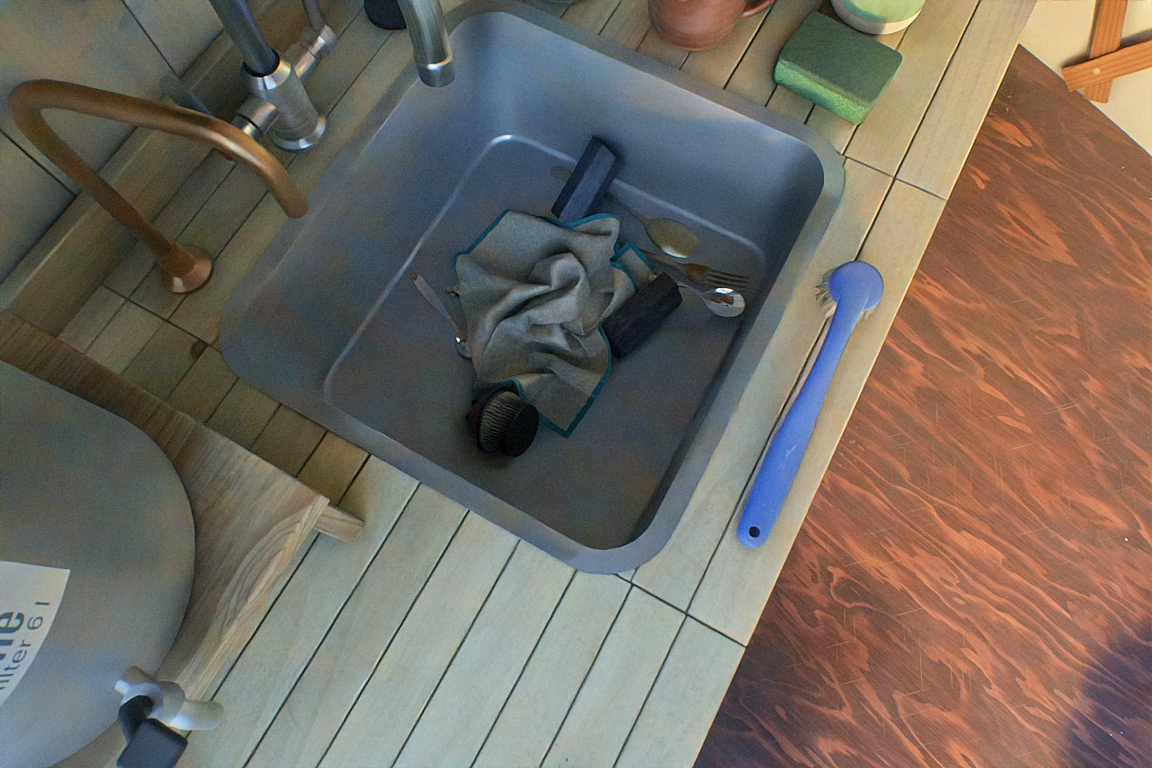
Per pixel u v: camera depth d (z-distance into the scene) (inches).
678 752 20.22
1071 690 53.29
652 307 30.18
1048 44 69.85
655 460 29.79
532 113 32.86
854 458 58.84
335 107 27.12
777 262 30.09
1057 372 60.98
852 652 54.24
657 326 31.65
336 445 23.05
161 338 24.25
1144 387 60.50
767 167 28.35
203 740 20.41
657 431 30.18
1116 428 59.43
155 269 25.06
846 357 23.83
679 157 30.41
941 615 55.01
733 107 26.85
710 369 31.01
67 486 12.70
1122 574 55.82
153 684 14.11
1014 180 66.82
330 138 26.68
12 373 13.32
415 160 29.73
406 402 30.67
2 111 20.17
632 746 20.27
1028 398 60.29
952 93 27.05
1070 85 68.96
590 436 30.13
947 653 54.16
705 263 32.58
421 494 22.54
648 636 21.18
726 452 22.87
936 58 27.56
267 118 24.44
